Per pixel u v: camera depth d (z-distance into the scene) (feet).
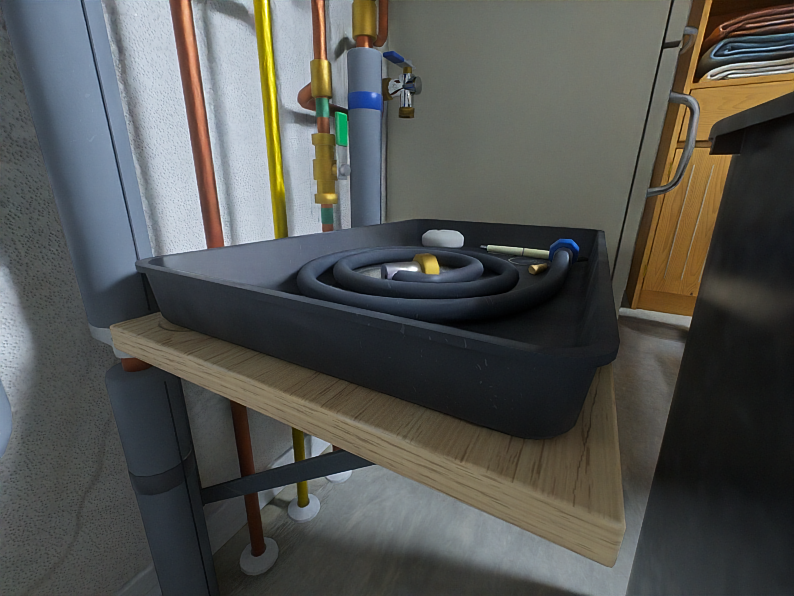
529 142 1.751
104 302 0.795
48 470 0.954
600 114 1.585
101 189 0.738
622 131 1.563
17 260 0.836
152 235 1.082
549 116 1.681
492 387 0.414
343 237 1.354
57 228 0.888
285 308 0.547
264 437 1.645
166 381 0.924
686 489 0.884
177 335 0.718
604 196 1.659
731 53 3.757
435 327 0.420
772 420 0.615
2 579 0.910
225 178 1.261
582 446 0.427
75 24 0.660
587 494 0.360
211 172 0.987
